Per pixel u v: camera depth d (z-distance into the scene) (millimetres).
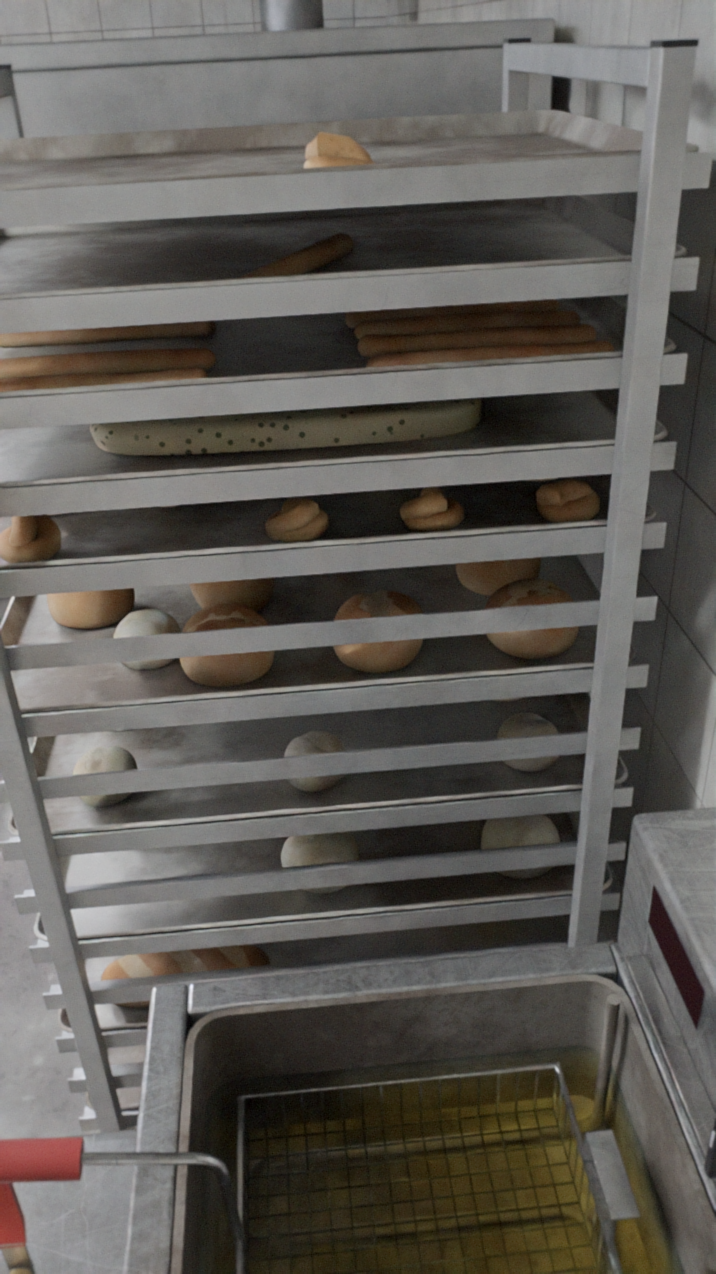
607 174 768
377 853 1256
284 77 1274
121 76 1259
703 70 929
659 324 803
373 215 1187
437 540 911
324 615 1153
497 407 1046
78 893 1086
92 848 1056
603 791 1042
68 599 1122
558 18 1356
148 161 1083
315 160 798
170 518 1027
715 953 611
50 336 1014
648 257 776
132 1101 1317
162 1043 727
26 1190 906
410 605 1040
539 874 1200
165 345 1018
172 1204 627
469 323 982
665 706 1160
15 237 1162
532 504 1019
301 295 794
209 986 769
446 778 1135
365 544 908
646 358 816
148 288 788
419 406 962
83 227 1172
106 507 869
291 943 1336
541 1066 772
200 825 1053
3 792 1011
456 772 1143
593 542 925
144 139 1136
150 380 860
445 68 1284
